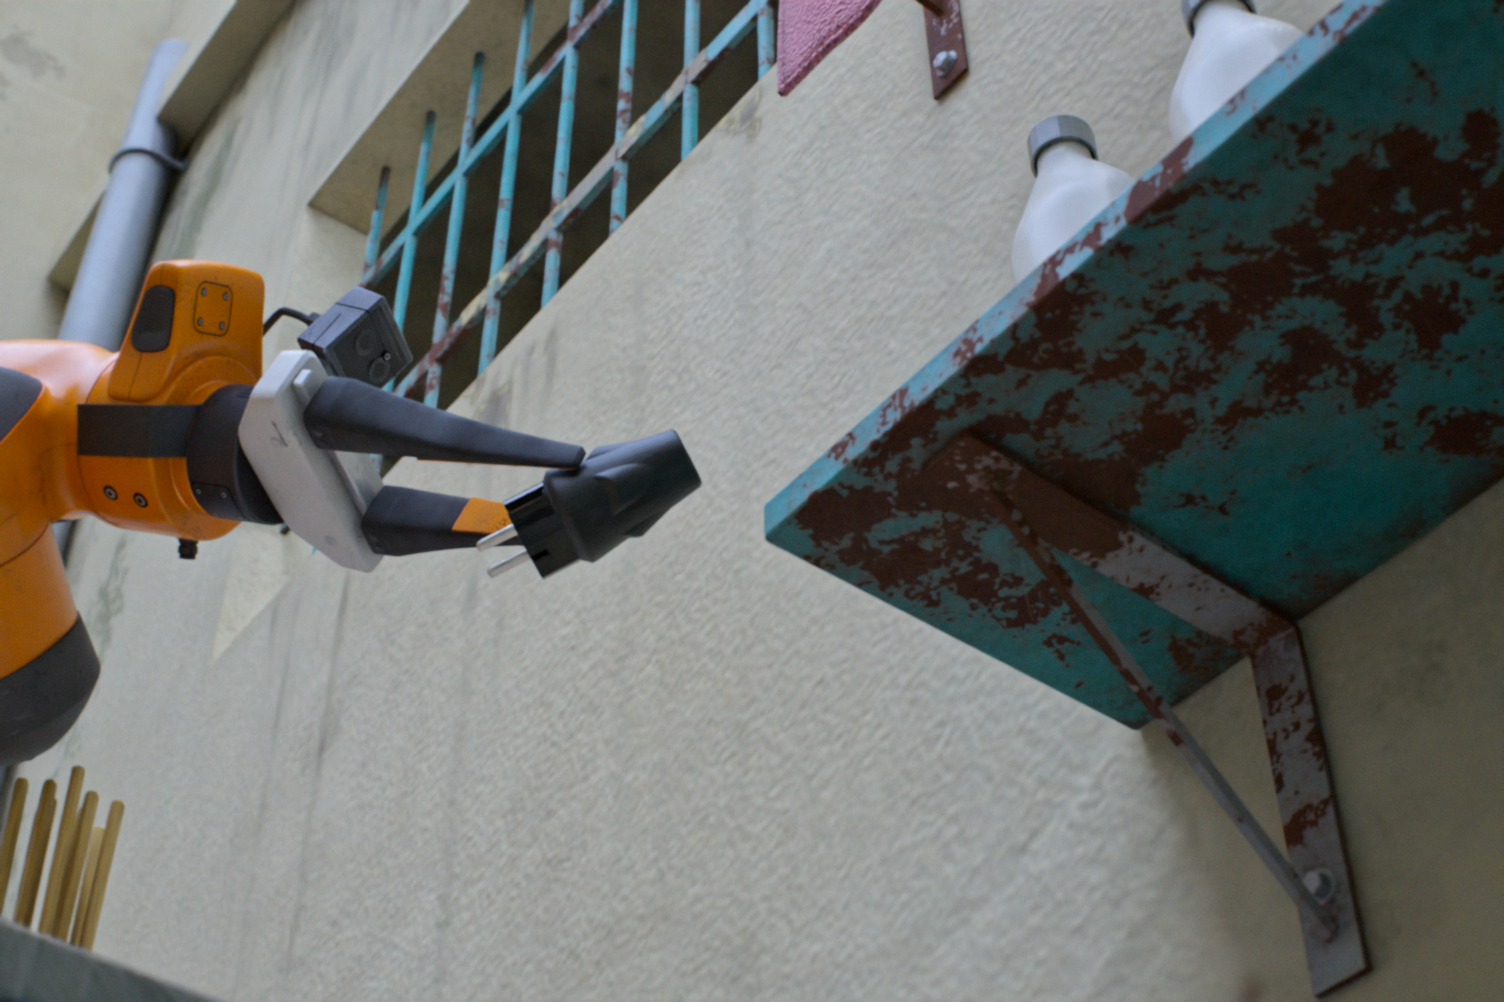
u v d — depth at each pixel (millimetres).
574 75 2046
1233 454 766
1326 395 744
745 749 1149
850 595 1128
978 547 803
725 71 2902
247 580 2119
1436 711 759
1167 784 863
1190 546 803
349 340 1001
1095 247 699
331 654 1754
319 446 932
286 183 2632
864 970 977
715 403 1359
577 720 1329
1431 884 726
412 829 1467
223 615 2074
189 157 3276
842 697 1092
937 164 1251
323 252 2467
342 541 976
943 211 1221
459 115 2403
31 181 3665
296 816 1664
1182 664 856
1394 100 648
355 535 978
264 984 1574
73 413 980
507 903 1302
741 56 2882
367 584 1752
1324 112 652
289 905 1598
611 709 1298
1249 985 777
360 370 1012
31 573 964
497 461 899
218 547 2177
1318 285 705
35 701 976
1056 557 807
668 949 1126
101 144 3830
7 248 3544
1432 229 687
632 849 1203
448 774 1456
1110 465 770
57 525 2744
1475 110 650
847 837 1035
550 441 896
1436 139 659
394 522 963
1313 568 812
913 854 985
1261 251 695
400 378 3330
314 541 986
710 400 1367
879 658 1079
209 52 3210
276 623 1910
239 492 956
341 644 1744
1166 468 771
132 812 2042
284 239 2511
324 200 2493
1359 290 707
